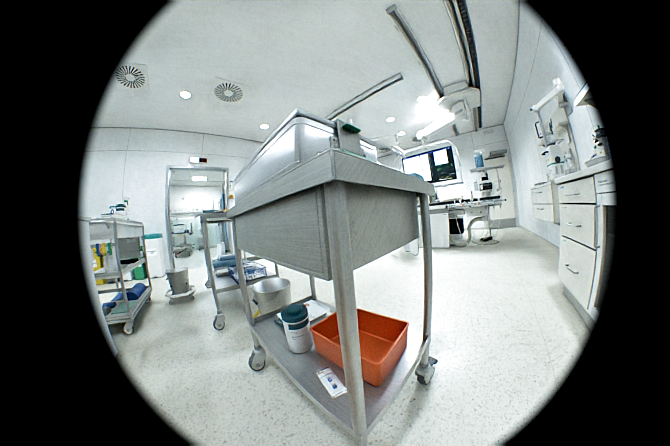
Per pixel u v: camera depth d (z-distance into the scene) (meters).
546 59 0.778
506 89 2.252
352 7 1.217
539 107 0.938
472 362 0.580
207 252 1.041
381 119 3.868
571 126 0.800
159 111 1.858
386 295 1.565
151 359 0.490
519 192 3.331
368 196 0.356
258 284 1.170
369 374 0.391
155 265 1.990
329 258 0.263
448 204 3.039
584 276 0.421
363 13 1.298
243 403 0.460
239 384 0.564
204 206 6.155
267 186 0.333
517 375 0.386
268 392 0.551
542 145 1.487
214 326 0.971
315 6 1.166
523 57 1.231
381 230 0.385
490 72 1.951
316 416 0.450
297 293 1.788
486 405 0.335
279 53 1.737
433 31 1.460
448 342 0.780
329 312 0.846
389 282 1.878
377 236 0.370
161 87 1.441
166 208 2.475
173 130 2.534
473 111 3.134
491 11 0.920
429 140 5.203
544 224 1.888
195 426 0.263
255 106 2.755
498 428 0.222
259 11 1.073
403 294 1.529
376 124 4.108
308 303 0.912
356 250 0.313
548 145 0.914
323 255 0.263
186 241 5.453
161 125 2.215
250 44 1.467
